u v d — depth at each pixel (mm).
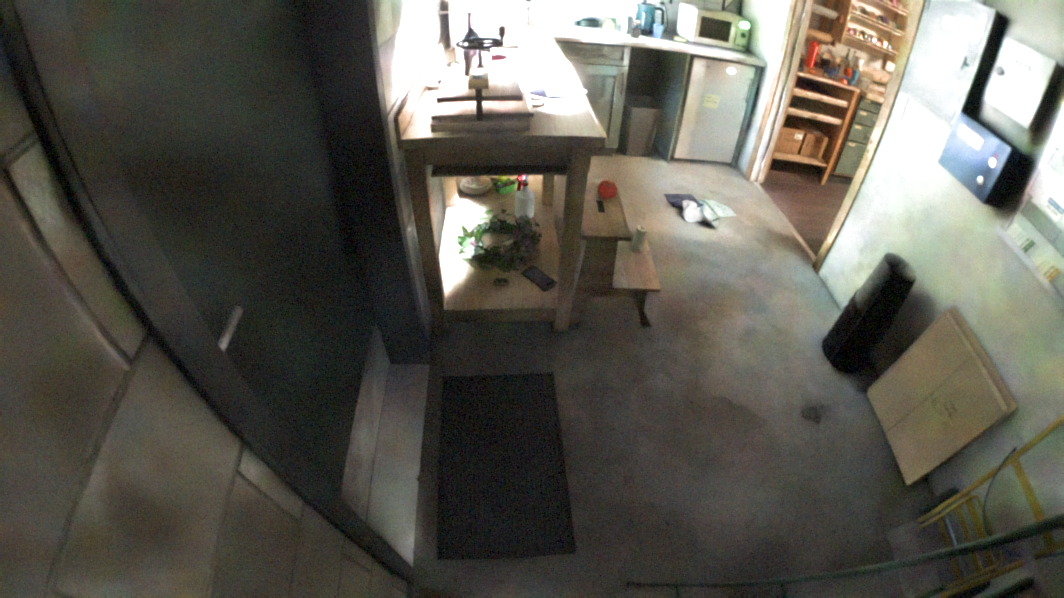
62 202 191
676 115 2784
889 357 1616
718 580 1138
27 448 151
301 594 512
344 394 1197
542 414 1603
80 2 235
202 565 317
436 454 1483
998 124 865
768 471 1403
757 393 1653
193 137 511
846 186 3074
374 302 1496
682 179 2890
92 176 210
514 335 1878
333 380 1118
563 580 1175
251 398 454
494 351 1815
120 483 236
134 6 320
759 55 2523
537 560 1223
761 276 2178
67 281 201
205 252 570
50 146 166
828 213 2712
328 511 645
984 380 990
